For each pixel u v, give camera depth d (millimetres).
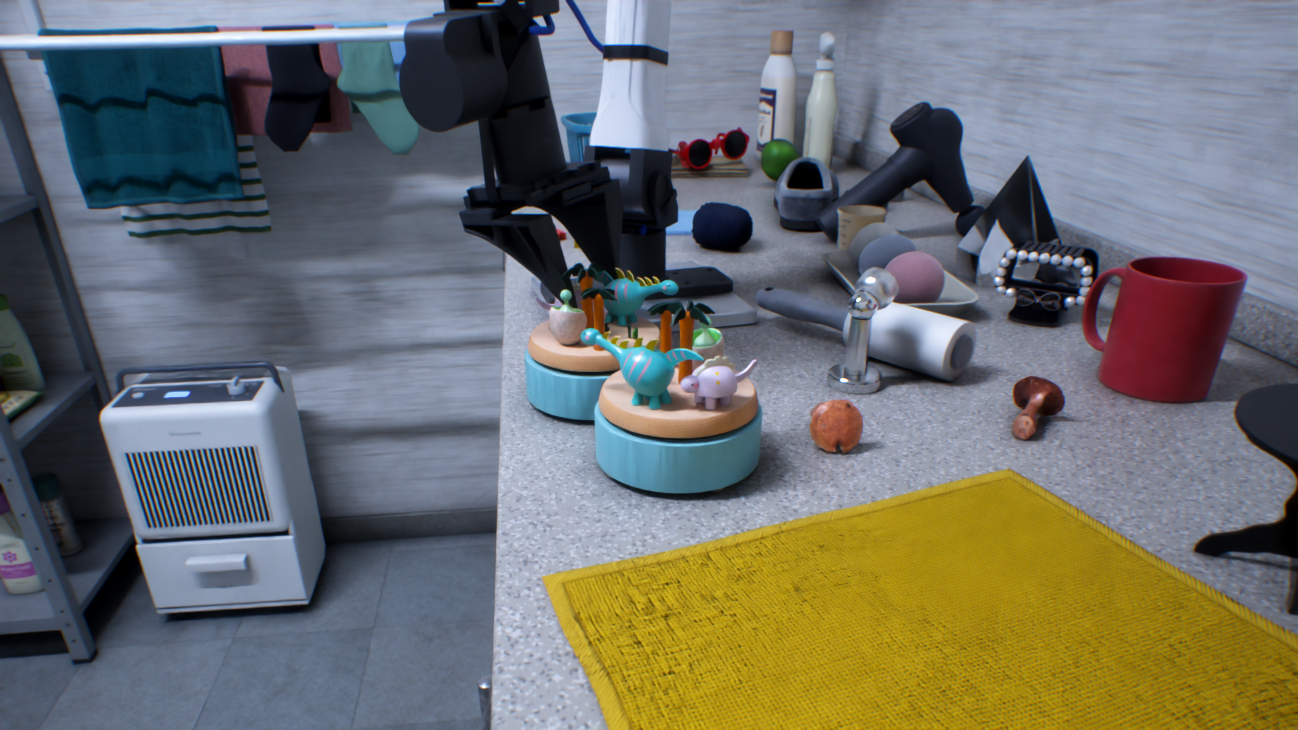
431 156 1785
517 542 529
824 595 474
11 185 1737
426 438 2086
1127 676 412
